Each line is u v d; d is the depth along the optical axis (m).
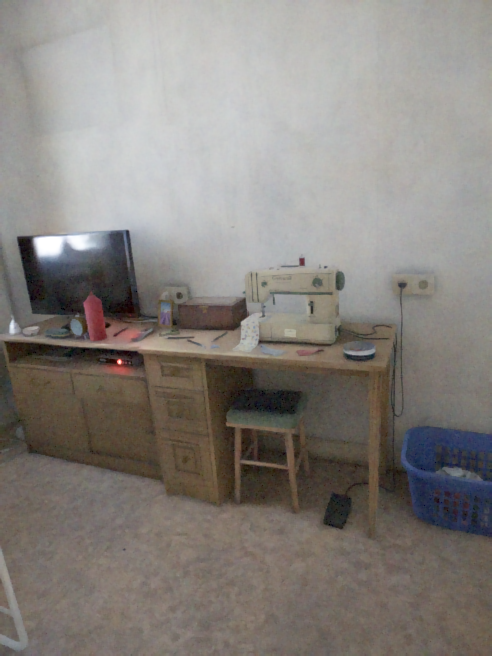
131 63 2.010
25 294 2.710
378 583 1.454
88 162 2.255
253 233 2.017
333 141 1.771
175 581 1.522
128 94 2.060
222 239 2.086
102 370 2.071
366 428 2.075
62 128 2.258
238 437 1.826
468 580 1.437
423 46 1.561
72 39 2.091
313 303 1.622
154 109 2.031
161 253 2.240
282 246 1.981
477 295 1.726
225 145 1.949
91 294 1.979
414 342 1.874
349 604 1.385
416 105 1.622
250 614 1.376
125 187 2.212
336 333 1.652
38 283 2.317
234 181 1.981
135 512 1.895
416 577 1.466
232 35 1.804
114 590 1.500
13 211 2.554
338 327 1.702
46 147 2.331
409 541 1.625
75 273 2.197
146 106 2.042
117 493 2.037
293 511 1.825
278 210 1.941
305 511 1.829
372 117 1.691
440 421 1.927
